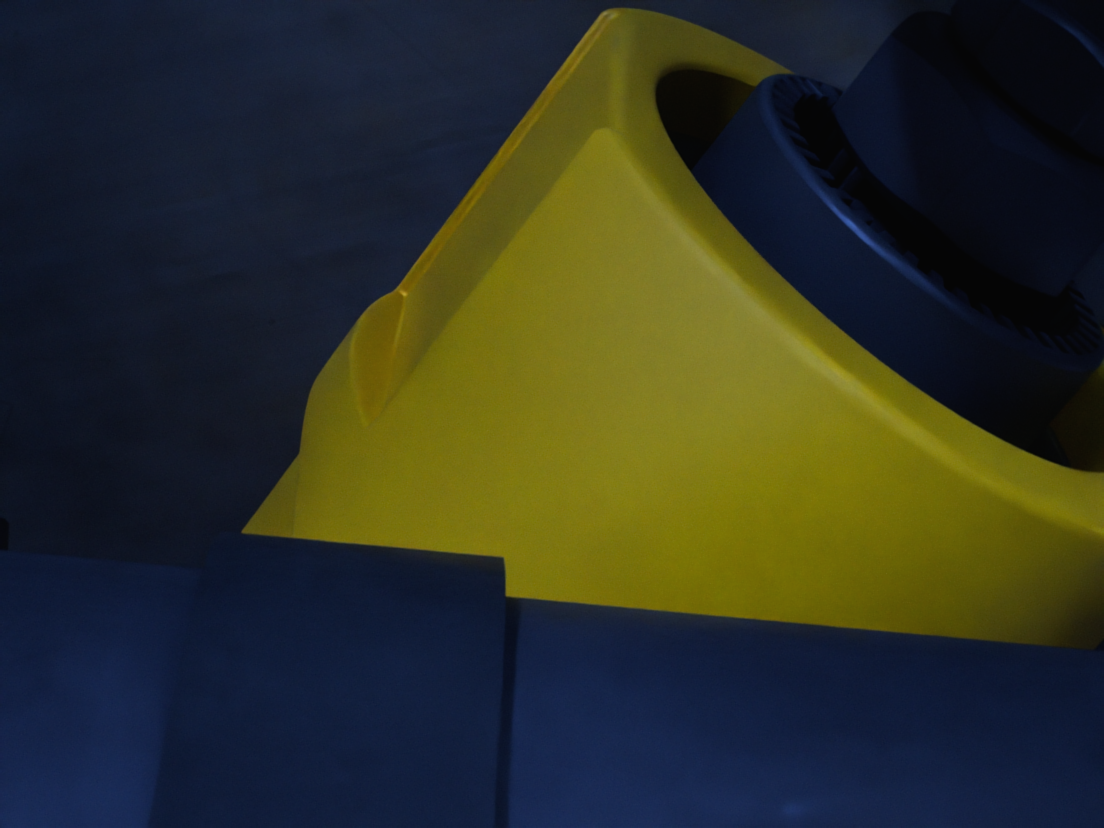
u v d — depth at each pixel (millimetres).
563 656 80
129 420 172
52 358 170
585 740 77
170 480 174
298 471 139
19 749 75
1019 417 133
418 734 75
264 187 163
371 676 76
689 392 123
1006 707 80
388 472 132
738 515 123
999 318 130
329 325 168
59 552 177
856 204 137
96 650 78
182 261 166
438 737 75
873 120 132
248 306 167
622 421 124
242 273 166
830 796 76
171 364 170
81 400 171
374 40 158
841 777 77
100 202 165
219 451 172
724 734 78
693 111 147
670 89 143
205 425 172
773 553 124
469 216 146
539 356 127
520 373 127
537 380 127
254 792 72
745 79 147
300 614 79
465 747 75
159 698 77
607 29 141
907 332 128
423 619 79
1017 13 129
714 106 147
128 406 171
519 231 129
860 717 79
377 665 77
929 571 124
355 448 135
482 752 74
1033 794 77
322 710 75
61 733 75
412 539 131
